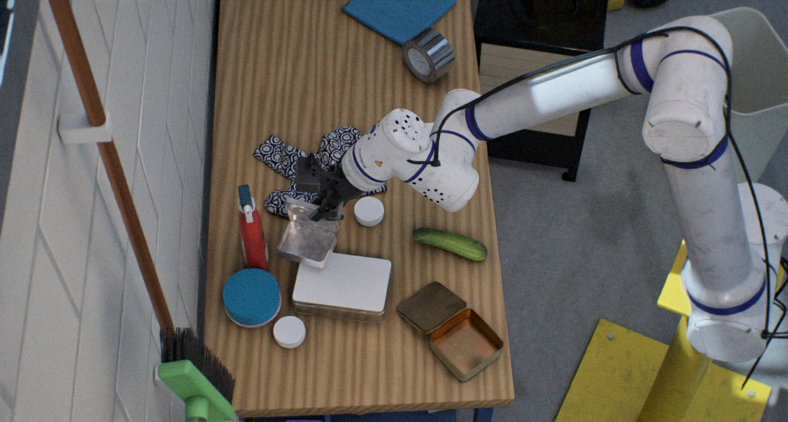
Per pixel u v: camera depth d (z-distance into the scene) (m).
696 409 3.392
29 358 1.277
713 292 2.258
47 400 1.341
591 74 2.137
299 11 3.044
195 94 2.692
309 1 3.064
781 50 3.538
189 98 2.603
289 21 3.025
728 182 2.039
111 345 1.702
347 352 2.503
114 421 1.699
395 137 2.246
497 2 3.473
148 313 2.006
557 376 3.464
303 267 2.559
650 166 3.886
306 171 2.370
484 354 2.501
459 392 2.453
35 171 1.334
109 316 1.697
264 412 2.442
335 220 2.433
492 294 2.583
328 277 2.545
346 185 2.373
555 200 3.809
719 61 1.947
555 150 3.737
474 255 2.597
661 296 2.640
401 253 2.640
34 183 1.328
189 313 2.473
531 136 3.701
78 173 1.542
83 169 1.572
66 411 1.425
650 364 3.472
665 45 2.002
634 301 3.604
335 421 3.167
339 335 2.526
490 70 3.474
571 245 3.715
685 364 2.908
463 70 2.936
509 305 3.595
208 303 2.567
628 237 3.733
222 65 2.942
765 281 2.287
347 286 2.533
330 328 2.535
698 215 2.083
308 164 2.364
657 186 3.842
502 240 3.724
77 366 1.497
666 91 1.912
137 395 1.876
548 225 3.756
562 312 3.582
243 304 2.510
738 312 2.272
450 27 3.016
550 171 3.873
